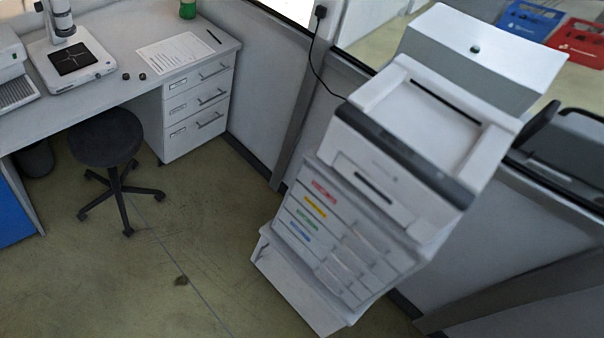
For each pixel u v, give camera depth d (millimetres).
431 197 627
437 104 813
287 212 1076
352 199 820
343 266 872
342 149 819
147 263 1570
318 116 1404
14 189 1387
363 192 795
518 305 870
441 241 688
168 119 1677
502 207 835
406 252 700
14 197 1383
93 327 1335
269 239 1192
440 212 617
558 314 813
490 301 934
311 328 1280
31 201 1839
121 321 1357
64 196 1866
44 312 1380
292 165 1668
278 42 1455
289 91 1506
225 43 1630
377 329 1244
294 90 1476
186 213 1773
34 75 1496
